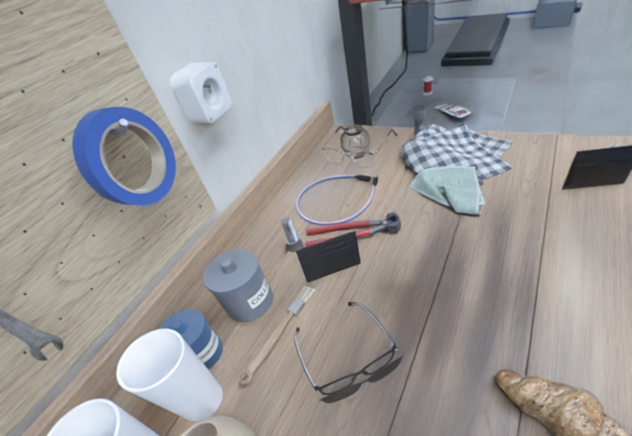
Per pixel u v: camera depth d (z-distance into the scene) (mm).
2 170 352
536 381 394
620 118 1498
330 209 711
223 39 581
